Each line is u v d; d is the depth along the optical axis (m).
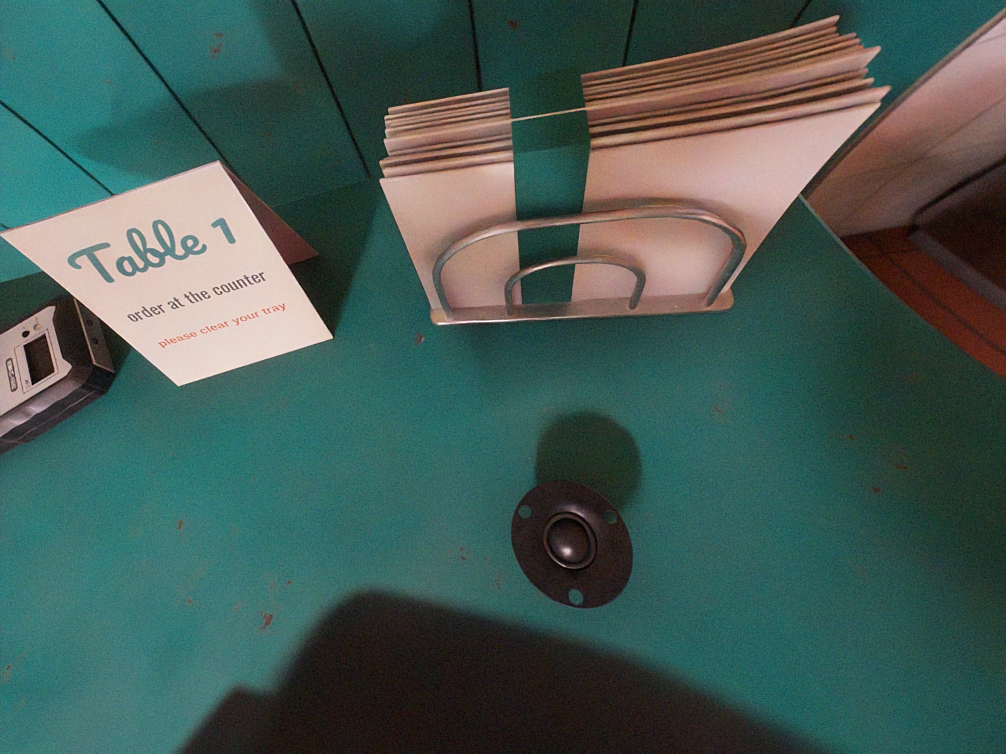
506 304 0.276
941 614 0.212
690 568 0.224
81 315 0.346
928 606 0.213
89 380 0.322
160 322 0.283
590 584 0.207
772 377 0.248
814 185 0.838
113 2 0.454
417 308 0.309
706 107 0.179
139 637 0.265
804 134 0.173
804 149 0.179
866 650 0.210
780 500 0.228
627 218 0.202
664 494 0.237
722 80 0.180
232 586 0.264
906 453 0.229
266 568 0.263
